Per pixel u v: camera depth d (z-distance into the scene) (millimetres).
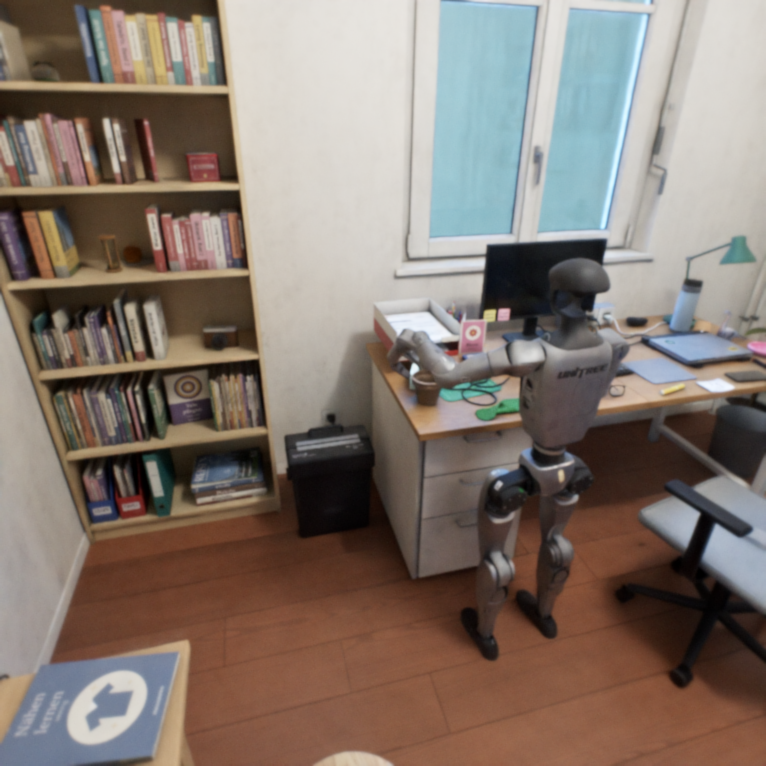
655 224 2493
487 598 1589
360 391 2488
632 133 2361
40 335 1758
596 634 1779
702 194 2485
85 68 1661
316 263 2152
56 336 1774
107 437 1988
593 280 1140
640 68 2254
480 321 2063
